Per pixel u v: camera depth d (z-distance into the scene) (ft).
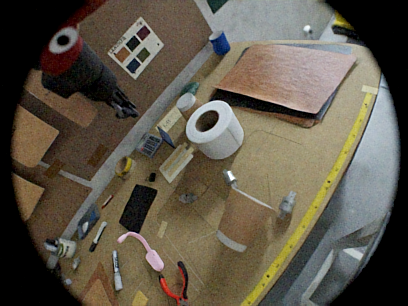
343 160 1.184
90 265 1.998
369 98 1.261
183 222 1.634
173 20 2.364
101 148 2.438
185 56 2.732
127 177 2.409
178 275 1.400
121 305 1.504
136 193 2.175
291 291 2.967
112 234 2.057
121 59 2.144
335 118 1.357
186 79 2.940
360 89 1.339
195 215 1.605
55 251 2.194
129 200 2.176
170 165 2.103
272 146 1.544
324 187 1.174
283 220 1.216
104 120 2.324
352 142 1.202
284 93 1.714
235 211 1.128
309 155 1.338
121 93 1.311
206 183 1.715
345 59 1.516
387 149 3.155
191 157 1.988
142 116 2.692
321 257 3.003
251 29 3.425
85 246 2.229
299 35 4.712
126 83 2.326
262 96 1.837
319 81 1.564
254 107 1.840
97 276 1.838
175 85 2.851
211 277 1.266
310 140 1.389
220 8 2.771
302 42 1.980
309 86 1.598
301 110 1.489
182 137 2.254
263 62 2.110
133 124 2.628
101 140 2.399
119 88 1.286
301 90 1.625
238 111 1.965
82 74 0.849
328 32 5.599
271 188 1.373
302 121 1.488
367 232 1.068
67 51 0.705
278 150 1.496
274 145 1.538
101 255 1.981
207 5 2.601
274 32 3.933
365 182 3.174
